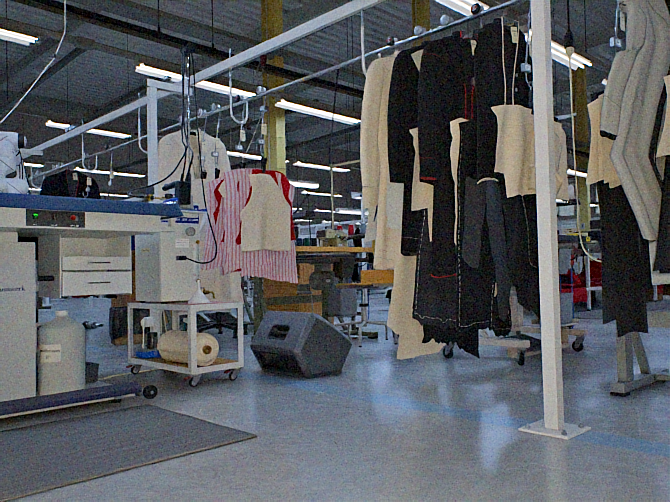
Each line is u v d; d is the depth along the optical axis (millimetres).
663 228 2020
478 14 2842
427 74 2742
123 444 2063
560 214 26859
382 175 3021
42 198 2492
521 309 4423
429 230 2848
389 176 2922
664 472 1699
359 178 30886
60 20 14478
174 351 3218
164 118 23407
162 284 3357
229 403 2714
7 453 1996
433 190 2766
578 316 6988
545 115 2164
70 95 20304
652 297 9785
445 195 2773
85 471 1788
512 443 2001
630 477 1662
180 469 1810
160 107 21937
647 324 2466
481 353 4138
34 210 2542
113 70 17932
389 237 3027
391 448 1971
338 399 2745
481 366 3587
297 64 9224
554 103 22853
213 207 4092
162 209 2863
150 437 2142
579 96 16124
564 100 22240
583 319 6644
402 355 2977
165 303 3385
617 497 1521
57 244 2933
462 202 2760
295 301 5410
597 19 15055
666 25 2258
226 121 24134
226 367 3235
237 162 25689
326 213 29180
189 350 3104
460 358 3926
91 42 6423
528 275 2634
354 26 15086
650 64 2229
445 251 2757
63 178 6253
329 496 1563
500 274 2861
